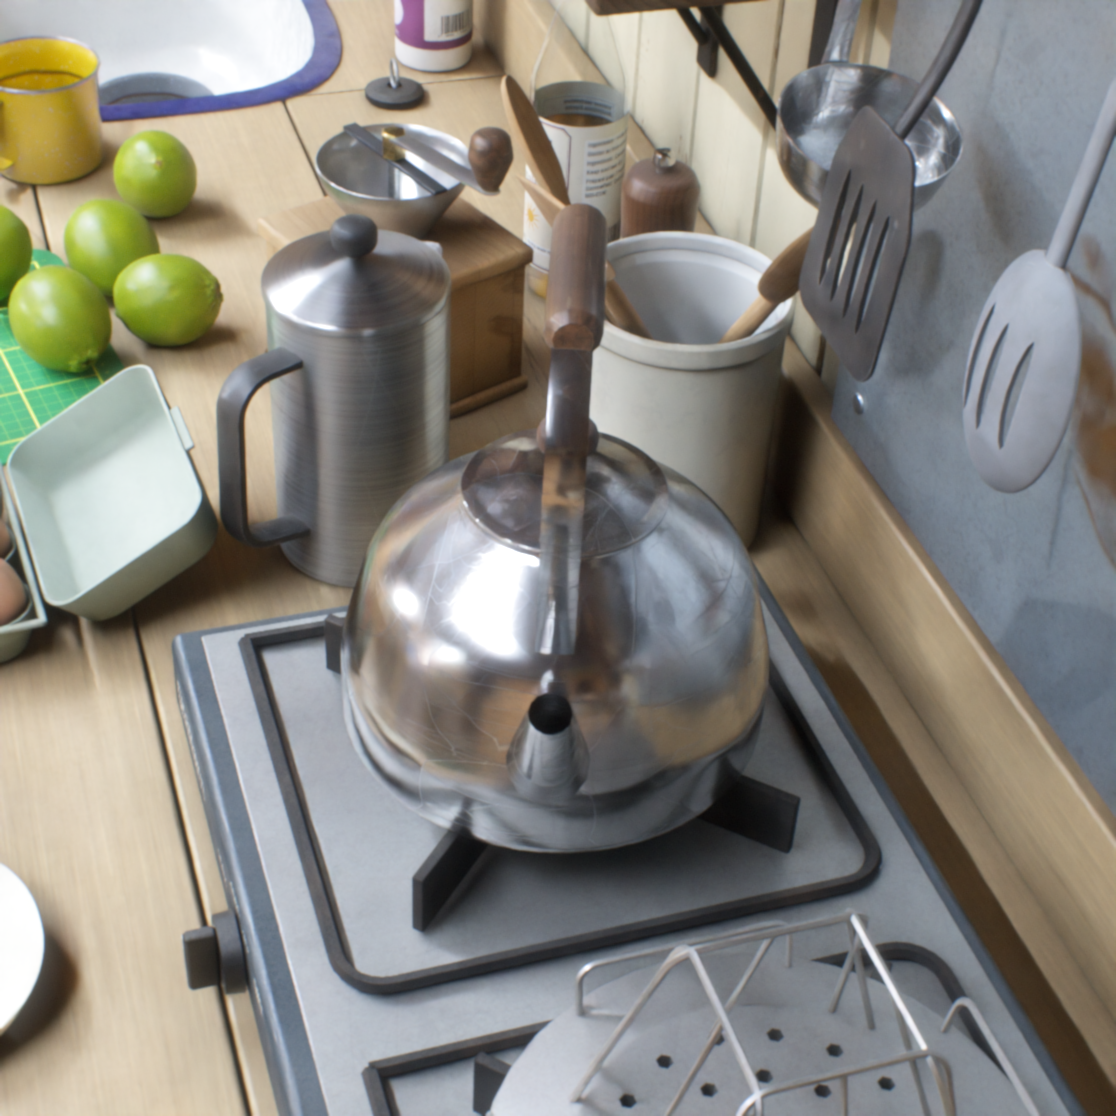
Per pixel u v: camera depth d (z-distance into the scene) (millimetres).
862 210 811
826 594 1165
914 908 899
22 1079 884
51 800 1013
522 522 833
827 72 917
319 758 955
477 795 846
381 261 1065
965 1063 782
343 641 899
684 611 837
